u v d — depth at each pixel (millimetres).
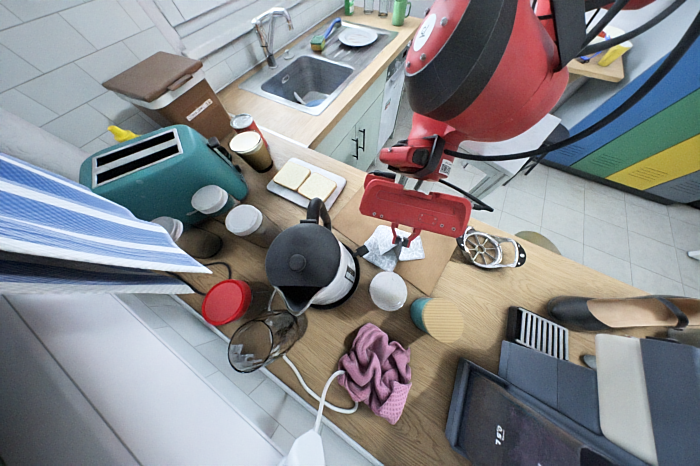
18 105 445
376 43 969
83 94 516
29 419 139
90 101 531
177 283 178
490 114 170
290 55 902
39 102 466
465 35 122
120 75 478
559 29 132
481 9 114
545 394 265
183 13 657
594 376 227
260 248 480
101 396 155
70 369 160
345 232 491
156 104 463
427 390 349
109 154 378
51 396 145
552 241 1393
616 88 1160
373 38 956
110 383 167
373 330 379
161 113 490
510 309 398
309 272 234
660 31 1057
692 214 1470
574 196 1563
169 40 615
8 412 141
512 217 1487
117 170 366
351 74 831
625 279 1265
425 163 244
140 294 375
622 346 214
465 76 133
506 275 439
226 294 325
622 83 1134
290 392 347
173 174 374
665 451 163
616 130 1271
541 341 377
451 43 127
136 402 165
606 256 1336
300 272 235
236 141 510
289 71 901
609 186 1600
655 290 1231
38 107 468
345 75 906
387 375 337
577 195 1567
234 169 523
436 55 135
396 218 309
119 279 144
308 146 643
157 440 149
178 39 632
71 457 130
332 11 1142
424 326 321
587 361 363
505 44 124
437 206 292
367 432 326
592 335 383
